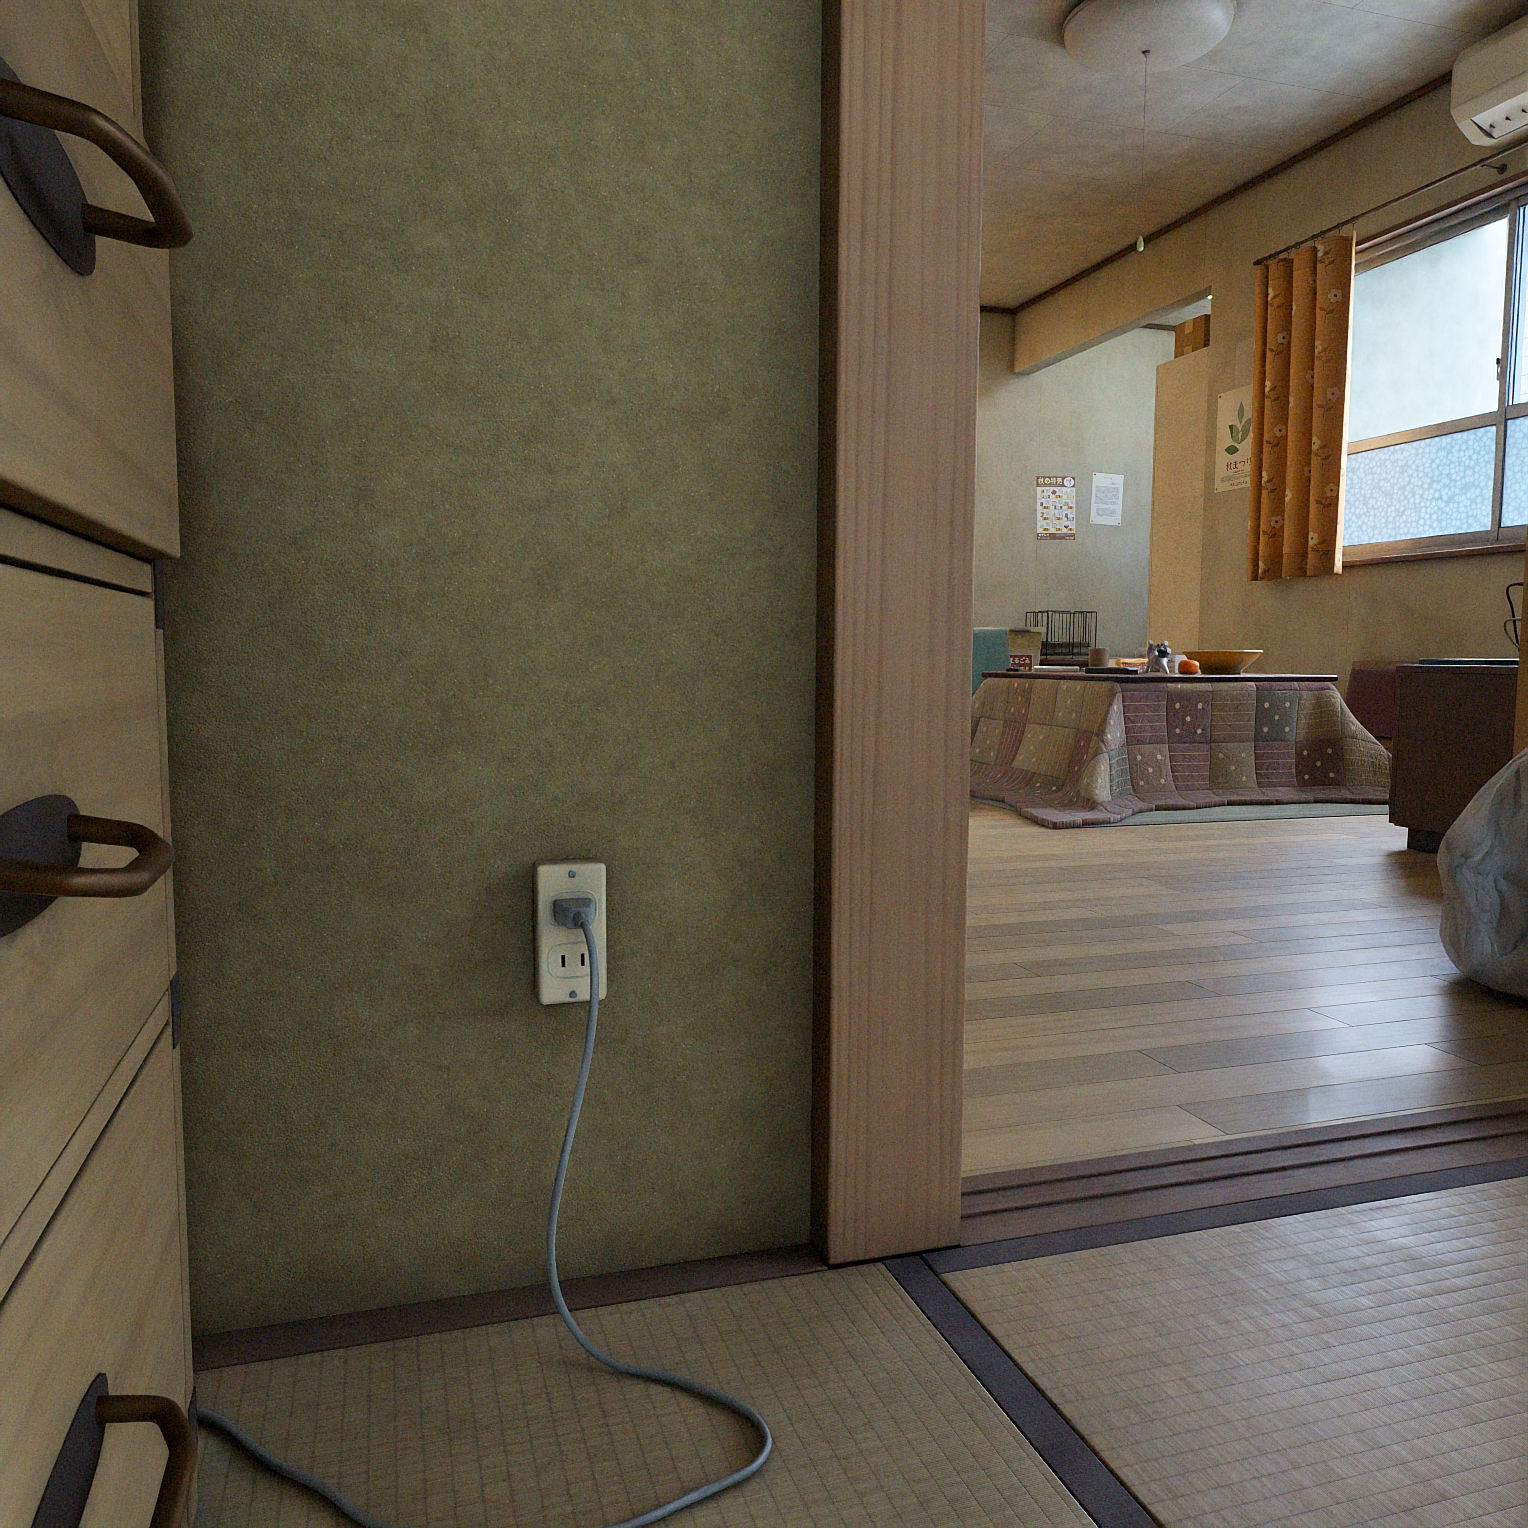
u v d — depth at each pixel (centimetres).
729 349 80.5
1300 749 362.9
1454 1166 102.0
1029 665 650.3
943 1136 86.5
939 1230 87.1
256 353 71.8
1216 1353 74.5
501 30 74.3
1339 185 447.7
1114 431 703.1
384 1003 77.4
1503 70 358.1
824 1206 85.1
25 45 31.8
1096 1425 67.5
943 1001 85.5
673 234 78.7
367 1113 77.7
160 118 69.2
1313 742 363.0
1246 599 500.9
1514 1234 90.1
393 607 75.4
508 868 79.1
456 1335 76.1
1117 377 700.5
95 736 42.9
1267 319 472.7
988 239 562.1
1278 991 155.3
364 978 76.9
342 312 73.0
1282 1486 62.6
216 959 74.1
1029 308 661.8
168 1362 53.7
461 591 76.6
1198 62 393.9
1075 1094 118.3
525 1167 81.2
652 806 81.6
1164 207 521.0
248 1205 76.0
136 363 45.6
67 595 39.5
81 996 40.1
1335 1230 90.6
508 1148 80.7
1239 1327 77.4
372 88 72.4
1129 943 180.9
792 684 83.9
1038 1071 124.9
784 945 85.5
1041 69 399.1
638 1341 75.5
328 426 73.3
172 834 72.7
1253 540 480.8
